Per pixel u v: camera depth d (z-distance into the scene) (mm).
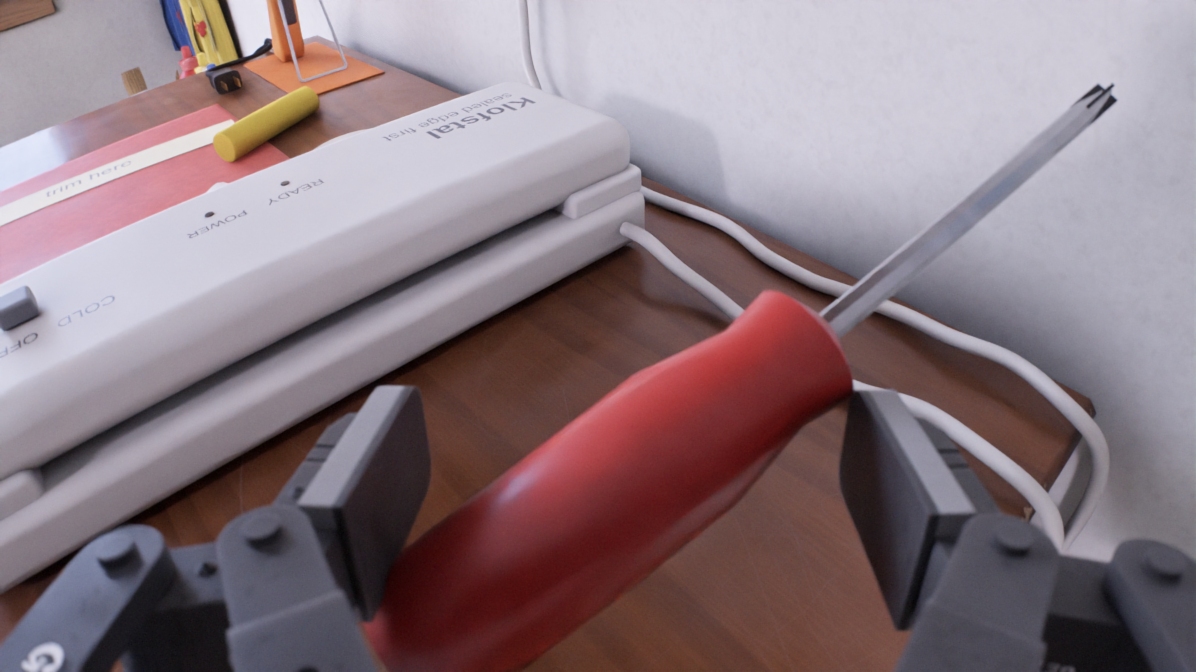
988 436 261
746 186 405
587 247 339
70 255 261
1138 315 263
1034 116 262
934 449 99
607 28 429
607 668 199
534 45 494
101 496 221
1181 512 281
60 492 212
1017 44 253
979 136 285
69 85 1309
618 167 339
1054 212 274
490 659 100
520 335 319
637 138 459
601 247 346
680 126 423
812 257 359
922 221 327
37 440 203
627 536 104
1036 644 59
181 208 286
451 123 337
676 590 218
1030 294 299
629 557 104
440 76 621
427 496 250
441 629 98
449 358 308
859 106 324
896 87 304
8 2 1138
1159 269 248
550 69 494
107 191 464
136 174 483
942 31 275
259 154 491
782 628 206
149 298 234
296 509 87
